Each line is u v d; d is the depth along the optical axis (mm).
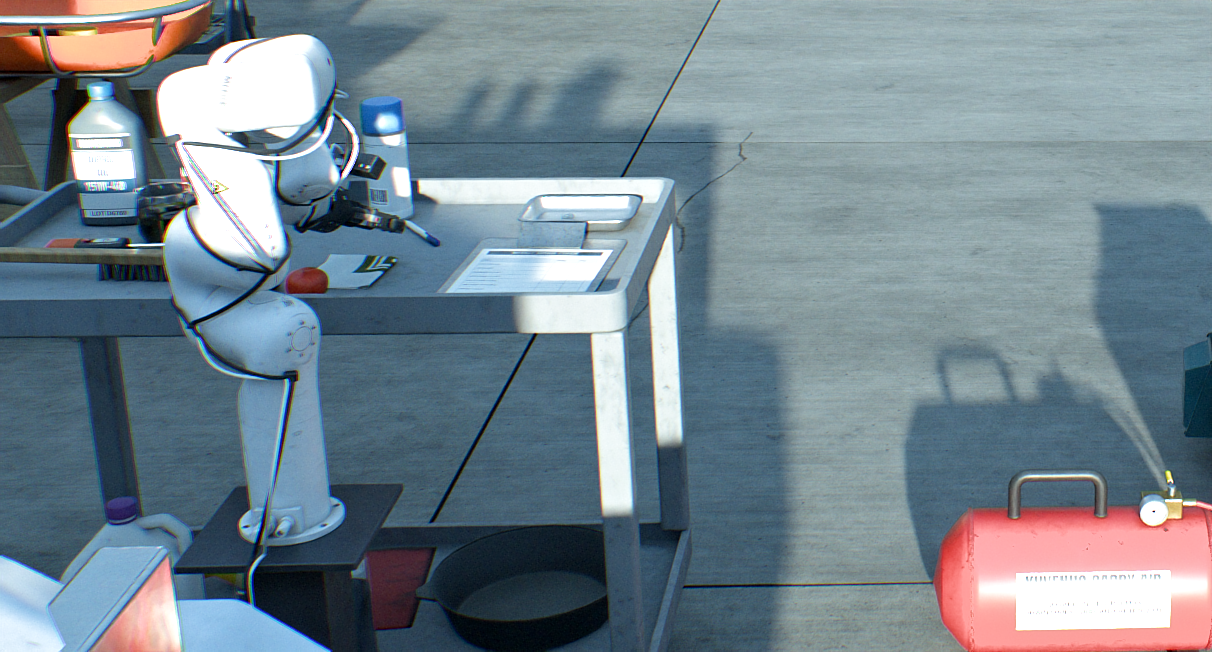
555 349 4581
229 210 2209
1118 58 7601
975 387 4401
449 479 3901
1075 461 4031
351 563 2304
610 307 2629
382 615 3082
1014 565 3140
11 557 3559
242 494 2473
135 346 4556
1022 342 4673
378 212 2734
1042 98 6970
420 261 2854
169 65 7232
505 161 6086
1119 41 7896
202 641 1448
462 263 2838
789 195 5790
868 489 3889
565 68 7290
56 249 2751
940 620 3394
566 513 3765
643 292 4965
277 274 2269
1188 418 3937
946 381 4432
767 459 4016
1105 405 4315
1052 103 6903
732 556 3608
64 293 2701
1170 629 3168
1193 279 5129
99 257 2737
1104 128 6586
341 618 2437
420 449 4035
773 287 5017
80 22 4397
